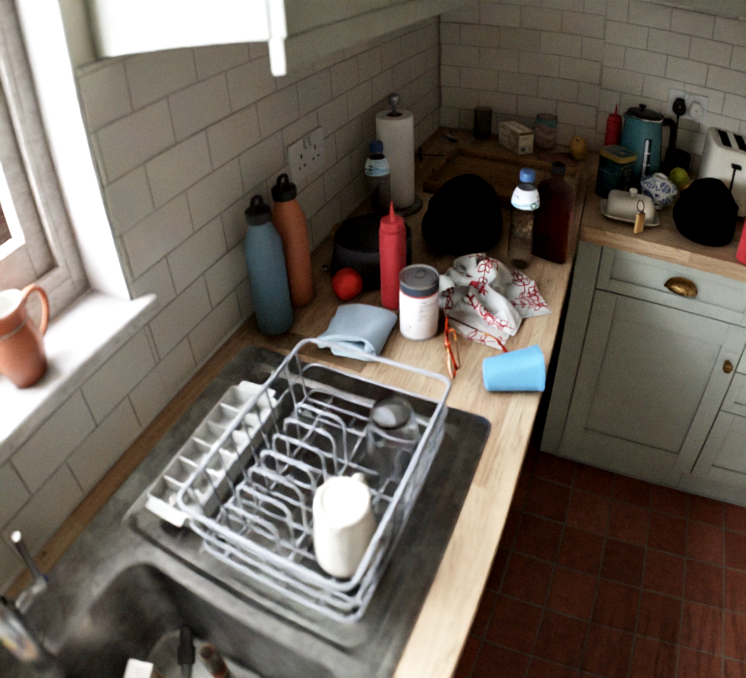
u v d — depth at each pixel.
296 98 1.080
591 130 1.719
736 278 1.164
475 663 1.348
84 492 0.744
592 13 1.503
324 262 1.235
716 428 1.445
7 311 0.632
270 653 0.613
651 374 1.481
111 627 0.635
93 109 0.633
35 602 0.547
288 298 1.019
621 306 1.415
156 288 0.828
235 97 0.902
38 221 0.723
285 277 0.993
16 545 0.524
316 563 0.663
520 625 1.420
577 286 1.451
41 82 0.621
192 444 0.801
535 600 1.478
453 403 0.866
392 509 0.585
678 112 1.505
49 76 0.608
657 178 1.345
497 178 1.544
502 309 1.018
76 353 0.694
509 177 1.548
